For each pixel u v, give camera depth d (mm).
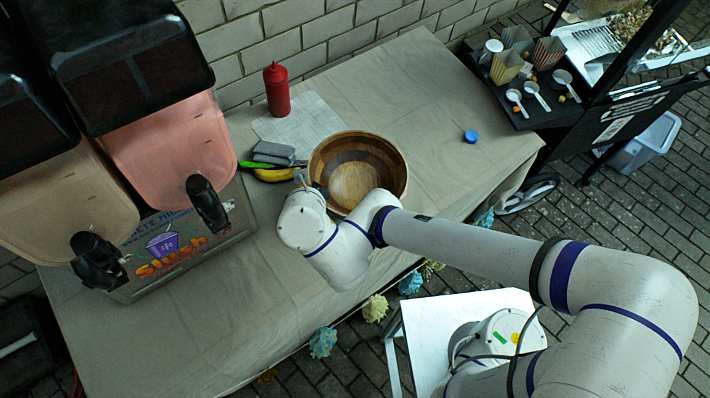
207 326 1194
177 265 1183
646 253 2199
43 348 1685
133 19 570
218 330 1191
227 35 1385
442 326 1356
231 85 1566
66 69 534
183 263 1195
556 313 2029
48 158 587
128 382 1118
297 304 1238
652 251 2206
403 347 1912
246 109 1550
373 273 1548
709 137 2581
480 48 2206
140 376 1126
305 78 1785
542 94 1572
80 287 1222
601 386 480
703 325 2042
